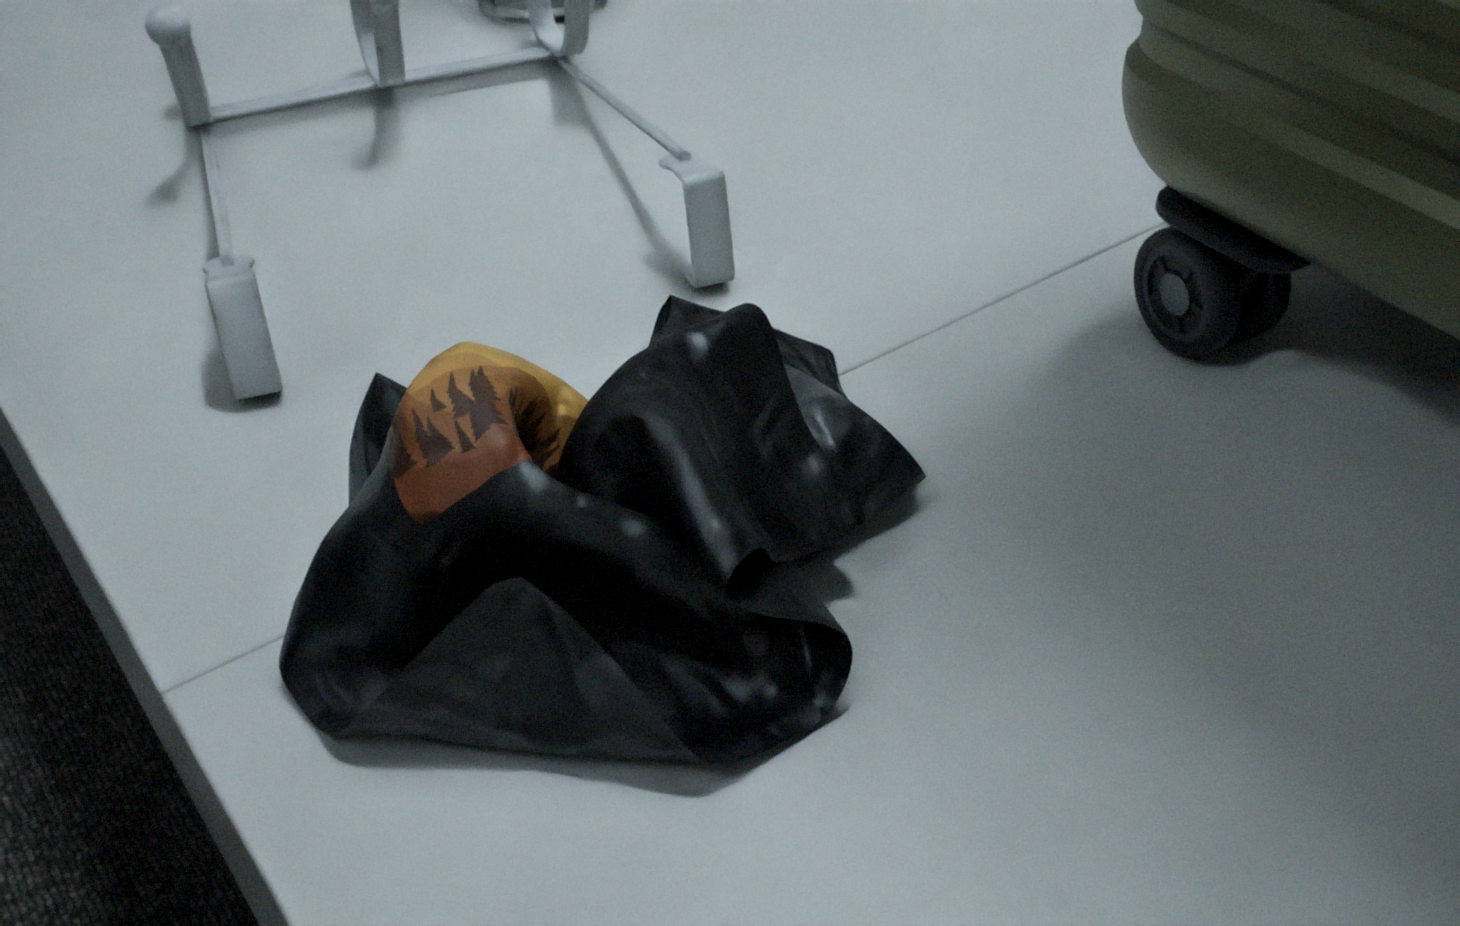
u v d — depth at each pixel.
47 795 0.658
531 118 0.762
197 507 0.533
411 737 0.448
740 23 0.848
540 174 0.716
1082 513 0.518
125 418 0.575
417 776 0.437
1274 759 0.434
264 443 0.560
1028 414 0.562
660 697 0.451
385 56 0.724
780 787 0.430
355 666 0.457
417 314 0.625
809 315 0.617
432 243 0.669
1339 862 0.406
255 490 0.539
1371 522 0.511
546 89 0.788
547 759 0.440
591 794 0.430
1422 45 0.426
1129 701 0.452
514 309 0.626
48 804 0.654
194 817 0.647
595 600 0.448
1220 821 0.417
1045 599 0.486
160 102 0.788
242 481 0.543
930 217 0.676
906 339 0.602
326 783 0.436
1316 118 0.466
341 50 0.833
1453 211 0.436
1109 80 0.780
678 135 0.744
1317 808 0.420
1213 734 0.441
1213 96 0.494
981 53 0.809
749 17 0.854
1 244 0.678
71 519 0.529
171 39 0.653
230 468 0.549
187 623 0.488
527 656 0.421
